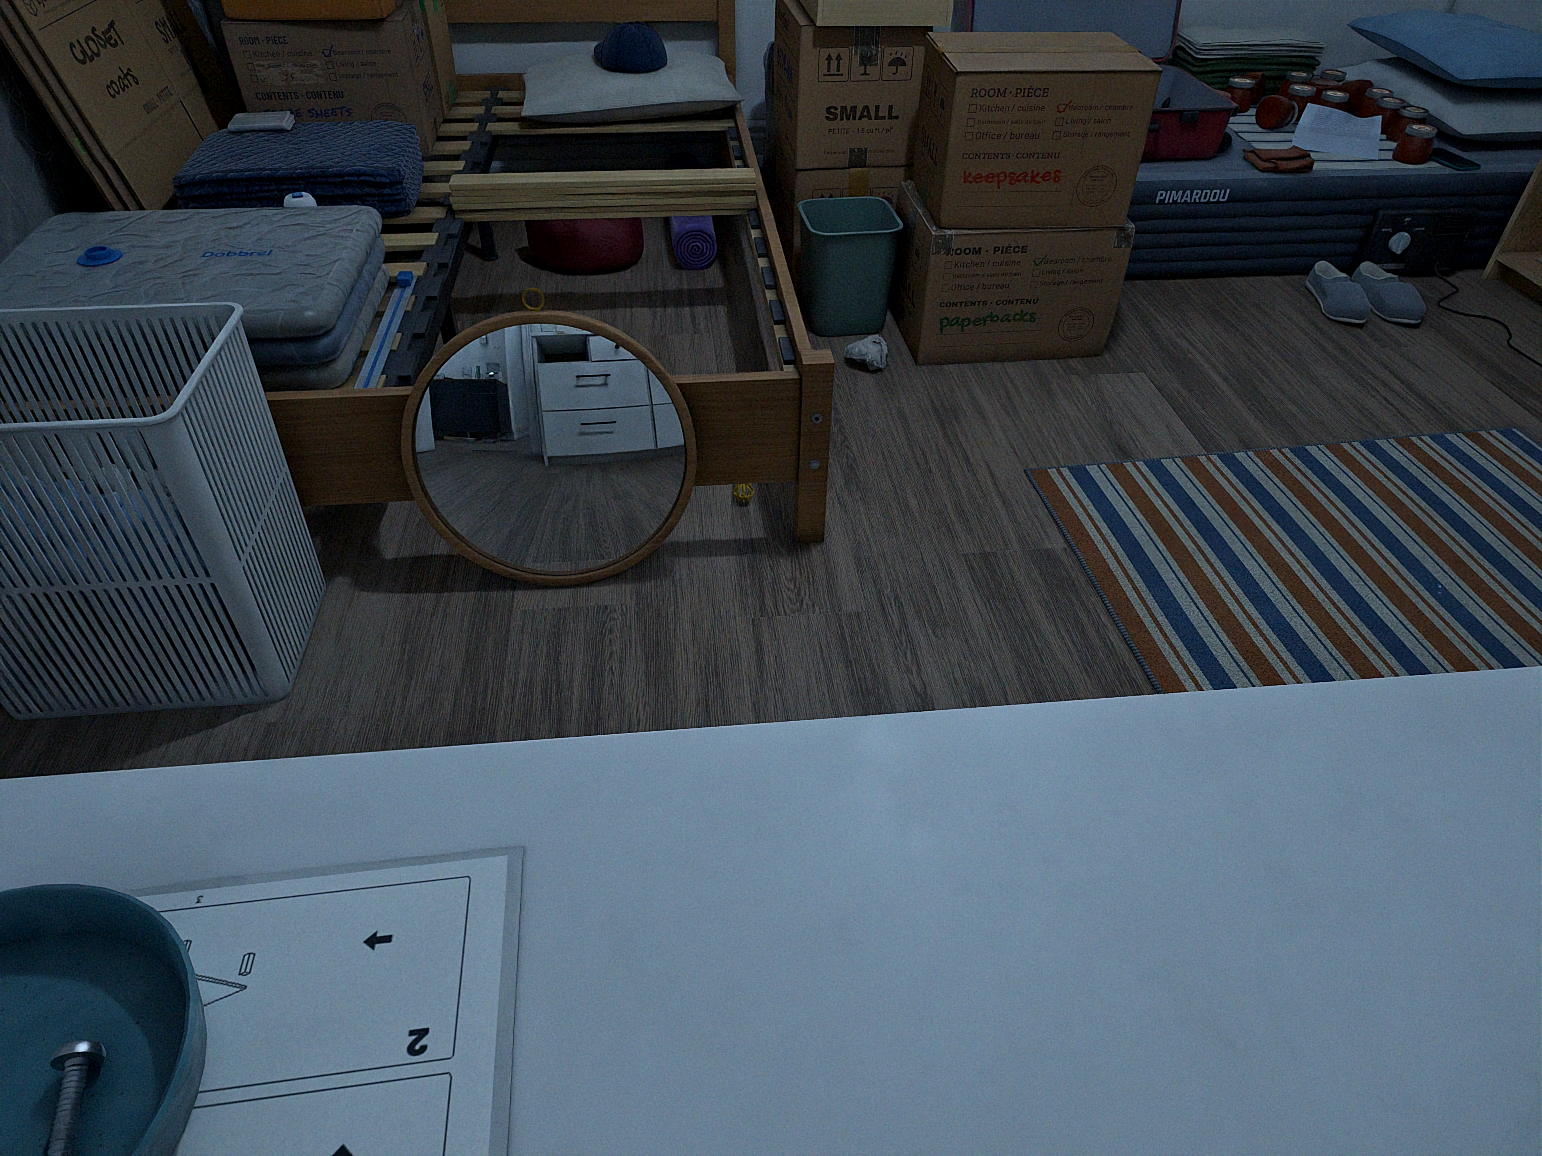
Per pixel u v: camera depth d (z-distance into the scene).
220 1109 0.282
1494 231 2.672
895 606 1.671
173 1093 0.264
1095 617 1.658
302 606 1.565
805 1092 0.289
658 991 0.311
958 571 1.743
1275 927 0.331
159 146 2.205
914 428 2.094
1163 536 1.819
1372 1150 0.279
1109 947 0.325
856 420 2.115
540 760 0.380
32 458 1.172
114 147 2.042
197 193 2.097
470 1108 0.283
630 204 2.242
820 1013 0.307
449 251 2.081
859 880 0.342
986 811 0.365
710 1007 0.308
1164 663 1.573
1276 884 0.343
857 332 2.401
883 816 0.362
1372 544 1.810
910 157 2.399
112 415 1.501
